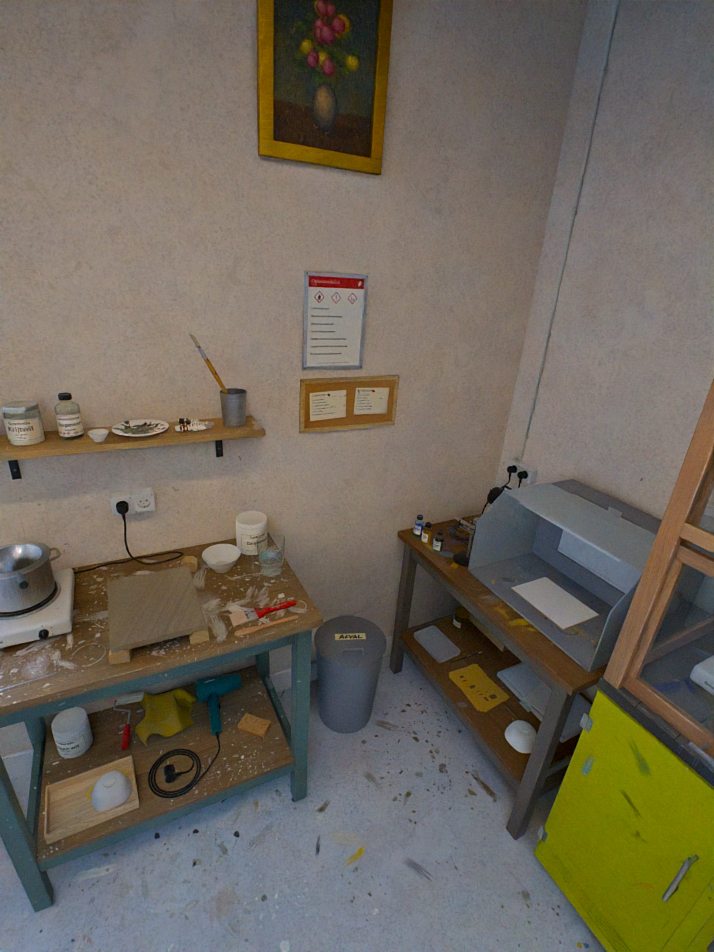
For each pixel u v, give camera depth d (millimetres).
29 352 1288
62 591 1360
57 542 1519
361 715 2008
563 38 1615
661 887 1141
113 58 1128
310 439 1789
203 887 1490
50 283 1249
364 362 1765
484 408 2125
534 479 2115
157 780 1564
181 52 1181
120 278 1317
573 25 1612
